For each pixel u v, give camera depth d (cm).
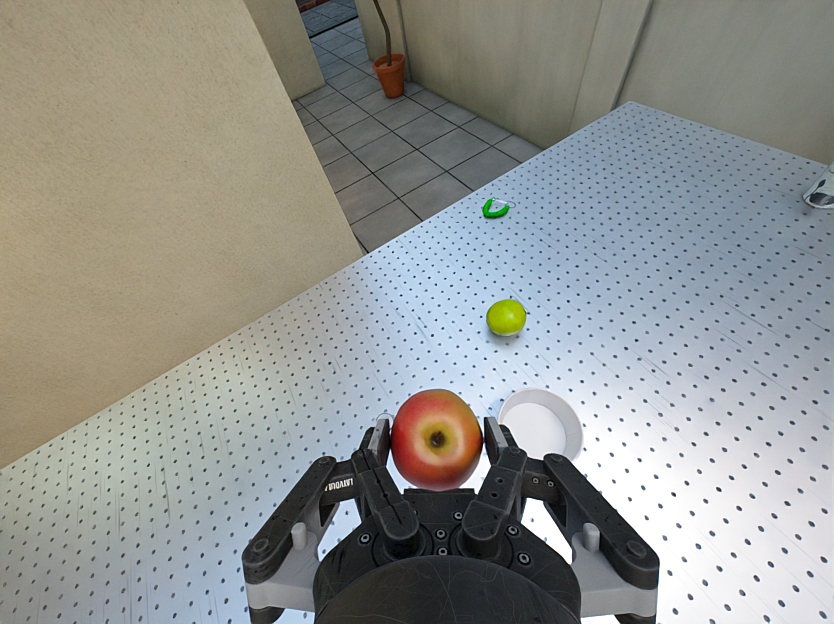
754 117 124.9
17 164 51.5
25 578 49.4
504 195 76.0
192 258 77.3
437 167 239.0
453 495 12.4
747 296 51.8
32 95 47.4
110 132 54.6
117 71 50.2
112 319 77.3
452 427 17.5
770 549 35.8
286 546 10.7
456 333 58.3
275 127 67.2
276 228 83.6
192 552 46.9
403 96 313.9
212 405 59.9
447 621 5.6
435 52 270.7
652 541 38.1
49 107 49.1
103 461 57.9
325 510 14.3
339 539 45.0
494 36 209.8
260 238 83.1
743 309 50.8
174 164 62.4
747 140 70.6
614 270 59.1
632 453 43.2
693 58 130.9
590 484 12.5
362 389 55.8
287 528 11.0
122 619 44.0
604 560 10.0
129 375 91.2
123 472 55.9
